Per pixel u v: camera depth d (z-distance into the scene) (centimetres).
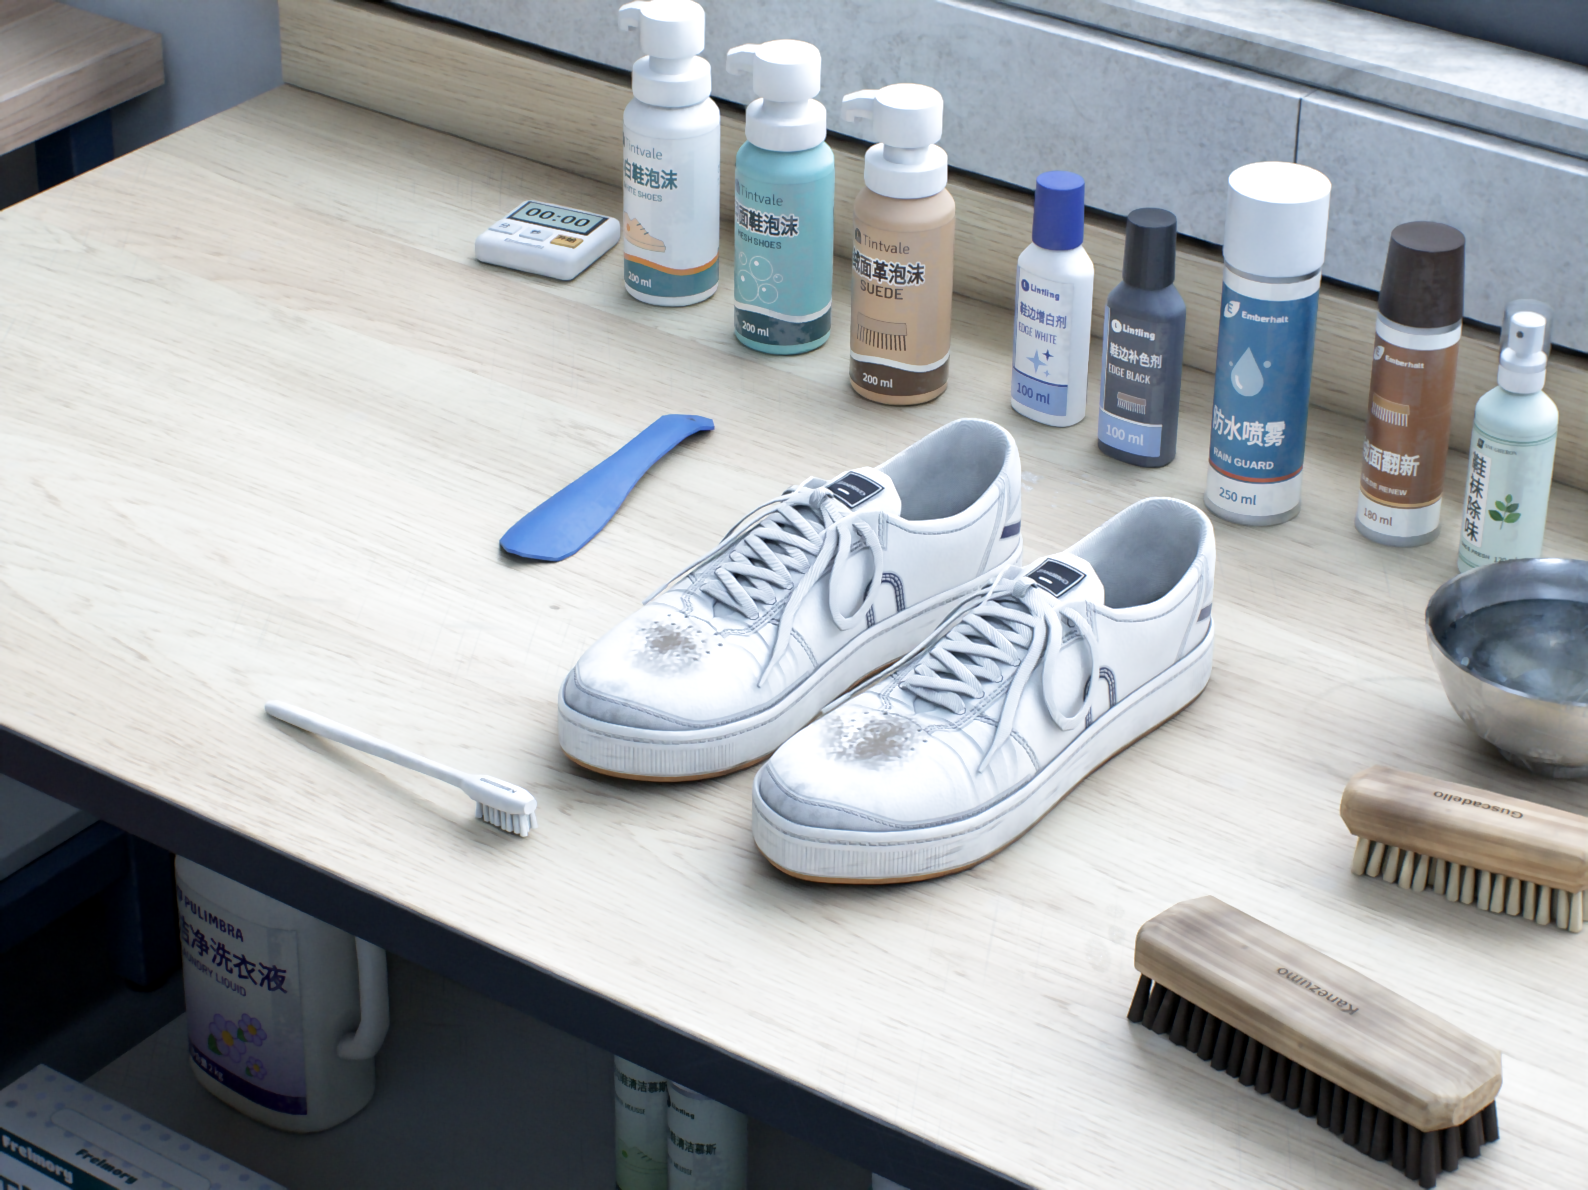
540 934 167.9
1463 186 202.6
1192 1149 155.4
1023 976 165.8
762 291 216.4
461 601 193.3
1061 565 178.9
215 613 191.9
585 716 176.6
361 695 185.2
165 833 177.9
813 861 169.5
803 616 181.4
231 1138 252.6
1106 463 207.6
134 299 223.5
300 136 245.0
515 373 215.9
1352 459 208.5
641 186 220.2
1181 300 203.5
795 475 205.8
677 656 178.7
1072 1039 161.9
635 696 176.4
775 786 170.4
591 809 176.8
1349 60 205.9
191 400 212.3
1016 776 173.4
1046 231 206.0
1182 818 176.9
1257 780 179.9
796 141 212.2
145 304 222.9
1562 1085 159.6
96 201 235.6
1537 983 165.9
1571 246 200.2
